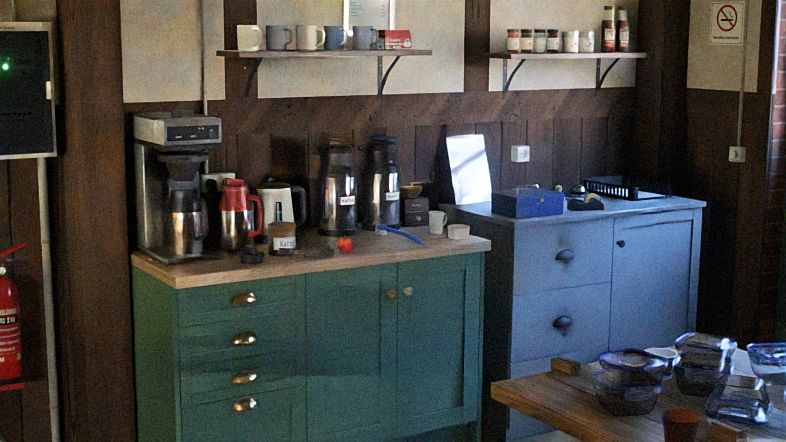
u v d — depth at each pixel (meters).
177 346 3.765
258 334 3.929
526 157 5.106
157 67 4.178
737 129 5.156
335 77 4.581
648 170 5.423
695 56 5.336
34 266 4.050
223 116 4.348
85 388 4.049
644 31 5.363
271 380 3.983
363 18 4.597
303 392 4.053
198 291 3.775
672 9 5.268
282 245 4.022
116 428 4.119
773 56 4.928
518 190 4.719
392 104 4.744
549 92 5.183
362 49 4.426
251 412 3.962
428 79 4.821
